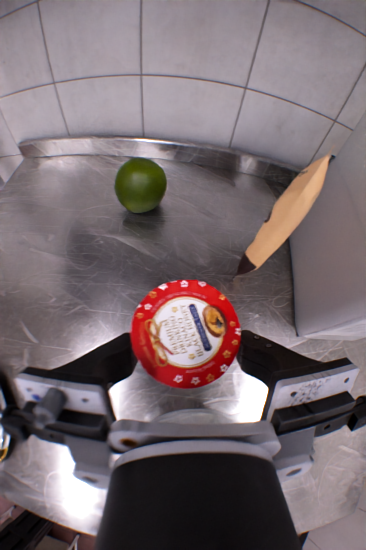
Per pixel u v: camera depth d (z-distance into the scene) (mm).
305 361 98
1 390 185
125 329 235
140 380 215
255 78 205
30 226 278
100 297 247
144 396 208
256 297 264
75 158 343
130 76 220
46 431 64
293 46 146
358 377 227
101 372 107
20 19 94
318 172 130
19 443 162
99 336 229
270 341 125
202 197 320
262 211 321
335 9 75
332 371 73
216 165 347
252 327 248
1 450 142
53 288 245
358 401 70
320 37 120
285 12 105
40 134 309
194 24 145
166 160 350
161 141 315
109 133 319
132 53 186
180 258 276
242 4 110
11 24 95
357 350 243
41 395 71
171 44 174
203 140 320
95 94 246
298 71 177
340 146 262
